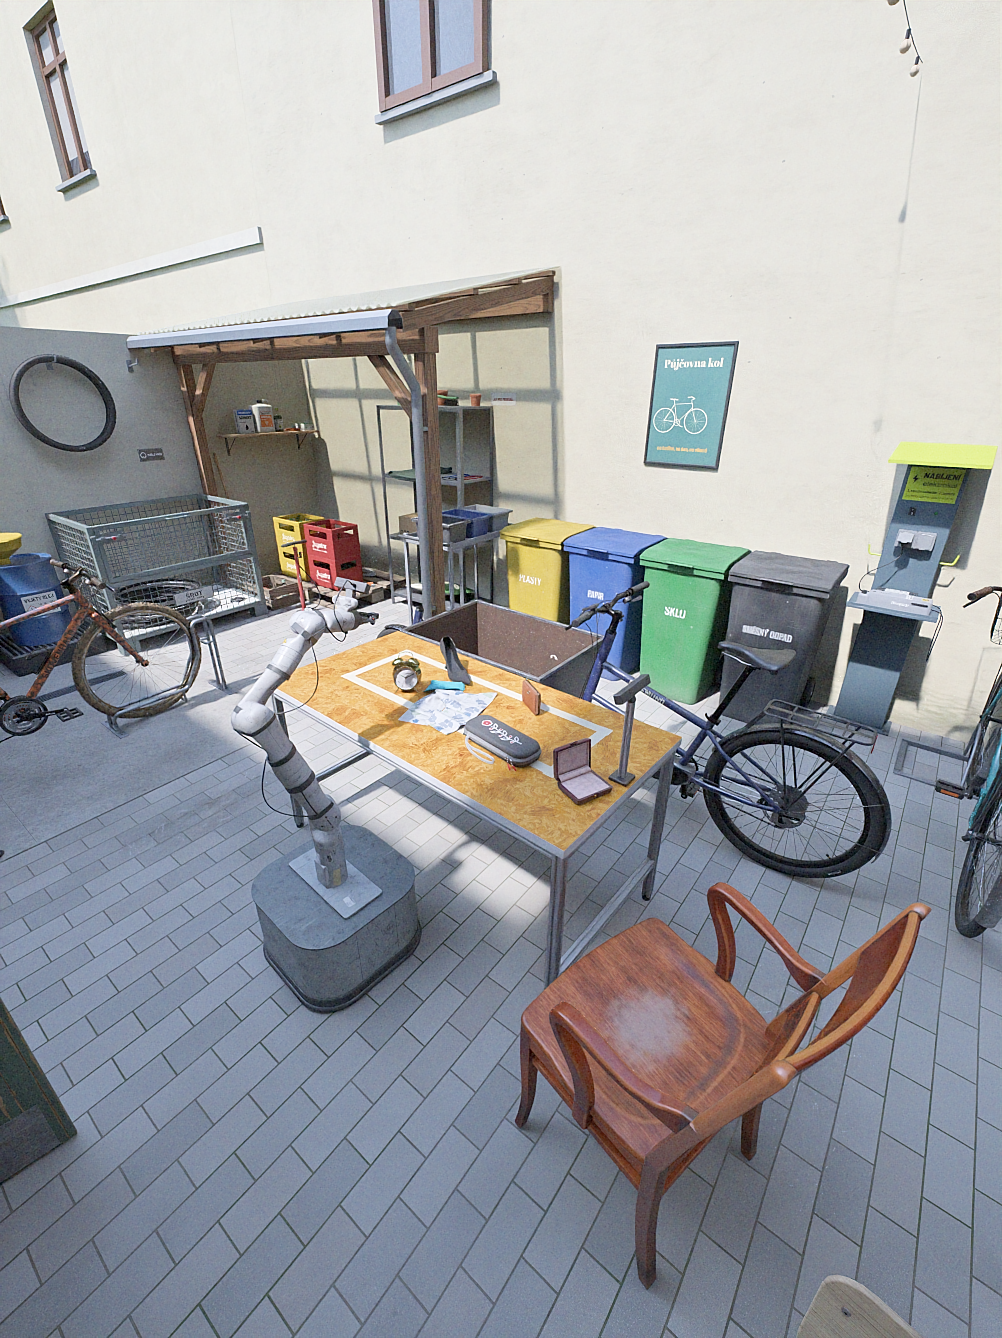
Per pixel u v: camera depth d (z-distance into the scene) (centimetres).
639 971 150.2
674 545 359.6
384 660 251.5
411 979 197.3
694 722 240.8
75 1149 153.1
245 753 319.6
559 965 172.1
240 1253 134.7
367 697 221.4
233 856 249.1
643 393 374.3
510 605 429.8
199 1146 153.8
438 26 371.3
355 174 452.6
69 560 441.3
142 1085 167.2
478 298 336.6
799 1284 130.2
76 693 381.4
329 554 516.7
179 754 317.9
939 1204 143.0
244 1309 126.5
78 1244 136.1
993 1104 163.0
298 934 178.5
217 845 255.1
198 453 503.8
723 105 299.5
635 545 360.3
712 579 327.5
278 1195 144.4
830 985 119.3
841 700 349.8
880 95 263.8
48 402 422.4
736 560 333.4
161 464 492.4
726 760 233.8
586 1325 124.4
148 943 210.0
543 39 340.1
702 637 345.2
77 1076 169.4
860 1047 177.1
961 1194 144.8
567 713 210.6
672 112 313.9
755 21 281.1
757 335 324.9
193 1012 186.8
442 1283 130.3
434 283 421.3
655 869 221.9
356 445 557.4
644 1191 116.7
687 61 302.4
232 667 418.2
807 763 311.7
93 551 398.7
